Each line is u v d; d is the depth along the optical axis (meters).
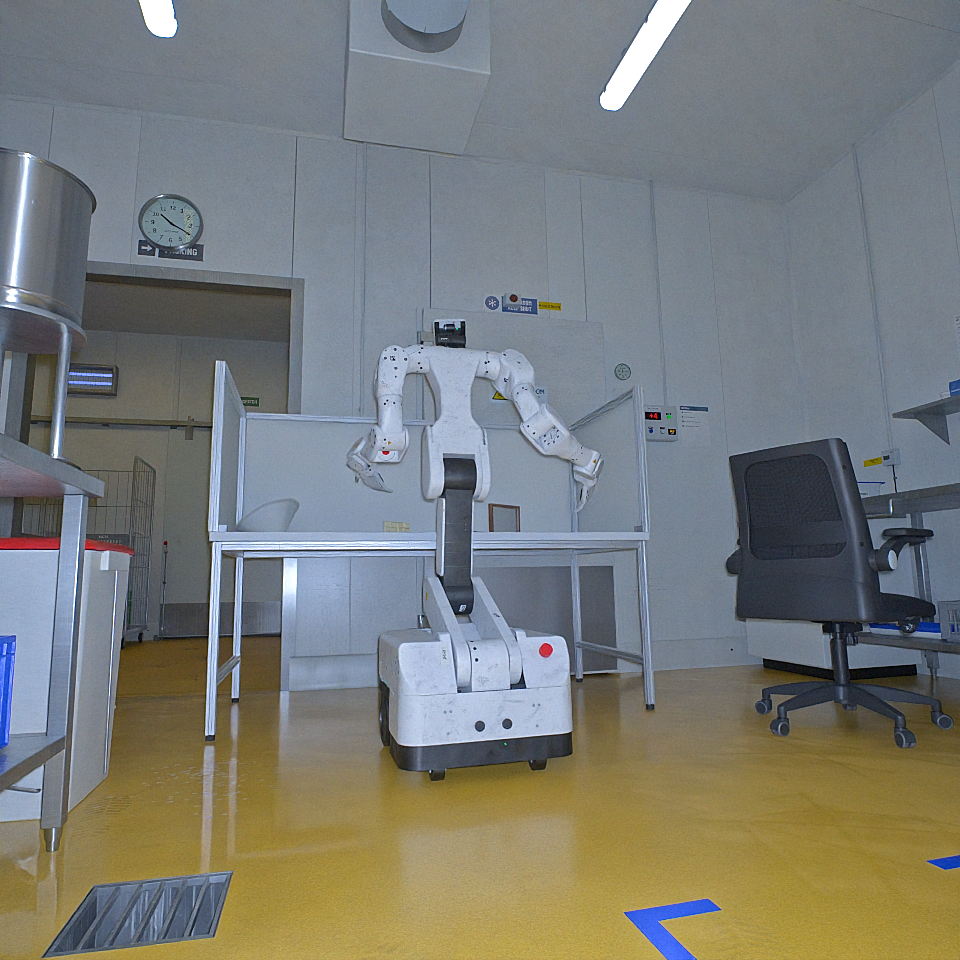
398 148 3.951
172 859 1.301
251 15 3.009
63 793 1.355
